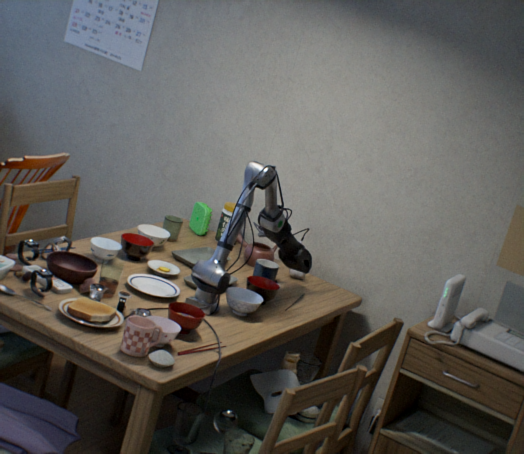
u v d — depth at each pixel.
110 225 5.197
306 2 4.676
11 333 4.184
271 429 3.433
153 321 3.752
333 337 4.627
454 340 4.250
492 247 4.465
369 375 4.189
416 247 4.596
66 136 5.243
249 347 3.911
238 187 4.901
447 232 4.534
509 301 4.334
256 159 4.851
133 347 3.582
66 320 3.706
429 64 4.488
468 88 4.434
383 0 4.538
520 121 4.364
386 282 4.666
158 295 4.035
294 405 3.461
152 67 5.012
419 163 4.551
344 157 4.682
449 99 4.470
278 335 4.077
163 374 3.538
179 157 5.006
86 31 5.130
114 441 4.642
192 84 4.939
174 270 4.321
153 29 4.989
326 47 4.661
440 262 4.560
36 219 5.366
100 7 5.085
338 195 4.712
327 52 4.662
